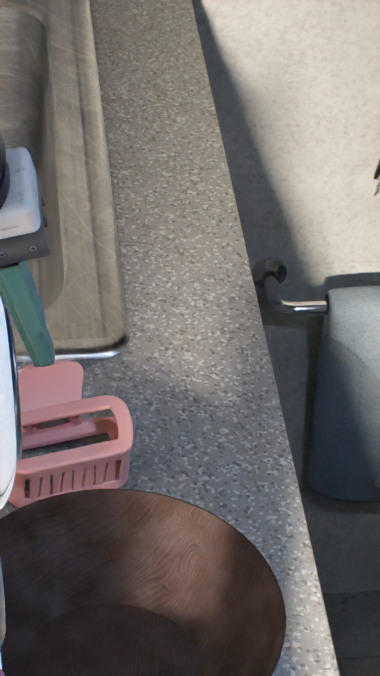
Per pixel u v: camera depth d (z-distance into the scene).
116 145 1.240
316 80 1.609
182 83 1.314
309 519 2.023
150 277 1.117
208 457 0.985
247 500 0.959
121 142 1.243
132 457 0.981
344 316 1.698
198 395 1.027
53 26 1.371
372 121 1.649
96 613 0.884
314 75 1.605
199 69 1.333
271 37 1.571
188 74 1.326
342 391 1.807
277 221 1.717
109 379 1.034
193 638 0.874
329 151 1.666
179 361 1.051
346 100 1.629
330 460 1.884
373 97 1.630
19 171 0.750
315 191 1.697
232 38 1.566
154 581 0.890
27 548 0.878
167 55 1.347
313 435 1.875
